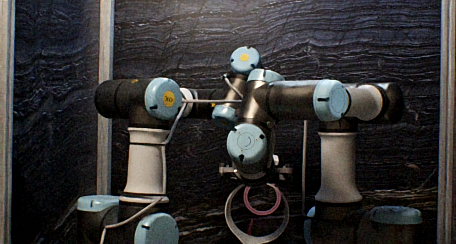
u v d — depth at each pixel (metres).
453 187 1.573
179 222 1.720
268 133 1.039
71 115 1.541
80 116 1.599
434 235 1.620
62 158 1.492
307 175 1.669
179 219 1.720
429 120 1.623
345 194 1.192
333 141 1.196
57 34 1.450
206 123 1.709
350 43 1.653
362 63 1.648
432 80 1.622
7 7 1.157
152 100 1.108
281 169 1.191
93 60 1.682
